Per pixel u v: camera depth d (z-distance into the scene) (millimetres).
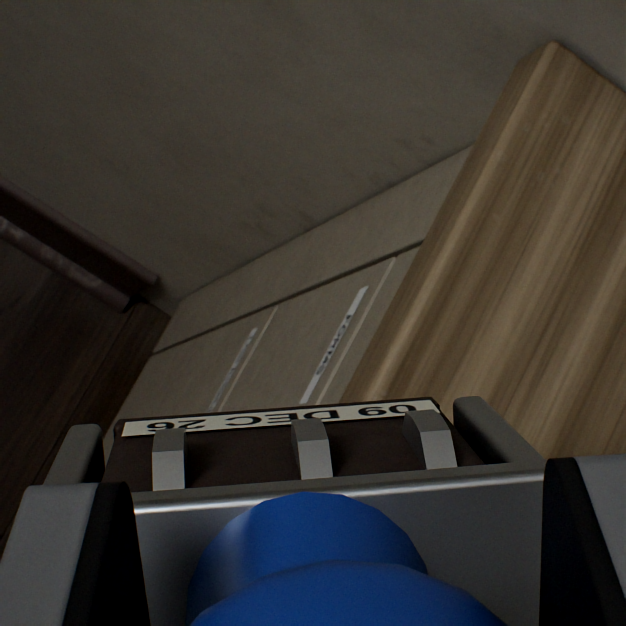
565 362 515
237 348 848
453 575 117
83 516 87
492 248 508
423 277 501
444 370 493
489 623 82
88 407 1189
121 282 1168
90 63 790
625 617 76
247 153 800
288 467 131
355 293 681
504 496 117
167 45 718
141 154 888
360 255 715
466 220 506
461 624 80
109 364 1202
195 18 674
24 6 760
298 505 113
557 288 518
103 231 1092
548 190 522
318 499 114
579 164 530
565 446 510
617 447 520
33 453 1163
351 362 620
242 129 772
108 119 858
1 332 1165
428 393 489
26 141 978
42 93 873
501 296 507
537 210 519
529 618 119
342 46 629
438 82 617
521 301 510
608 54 533
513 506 117
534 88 526
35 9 756
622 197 536
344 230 778
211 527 114
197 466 133
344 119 698
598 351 522
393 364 485
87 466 138
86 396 1189
